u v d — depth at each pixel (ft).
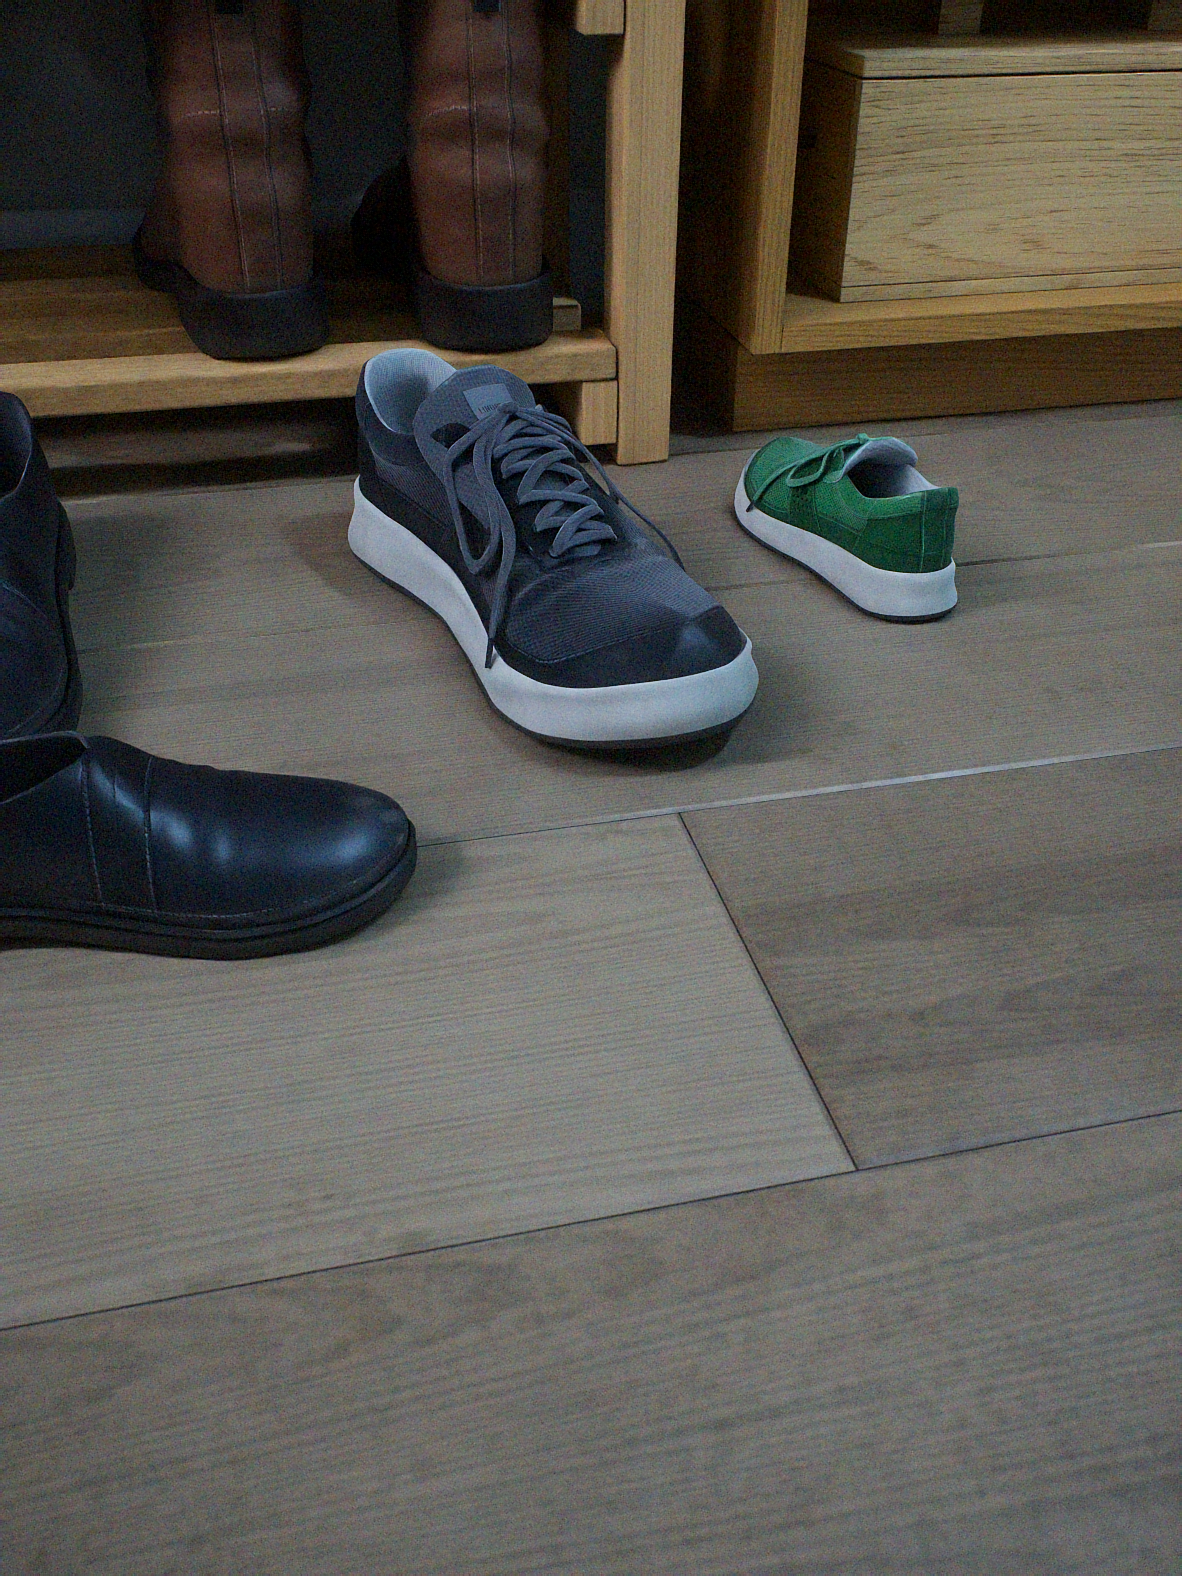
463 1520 1.105
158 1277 1.289
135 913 1.638
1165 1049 1.539
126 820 1.606
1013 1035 1.555
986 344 3.134
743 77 2.782
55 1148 1.414
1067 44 2.951
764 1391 1.199
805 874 1.793
